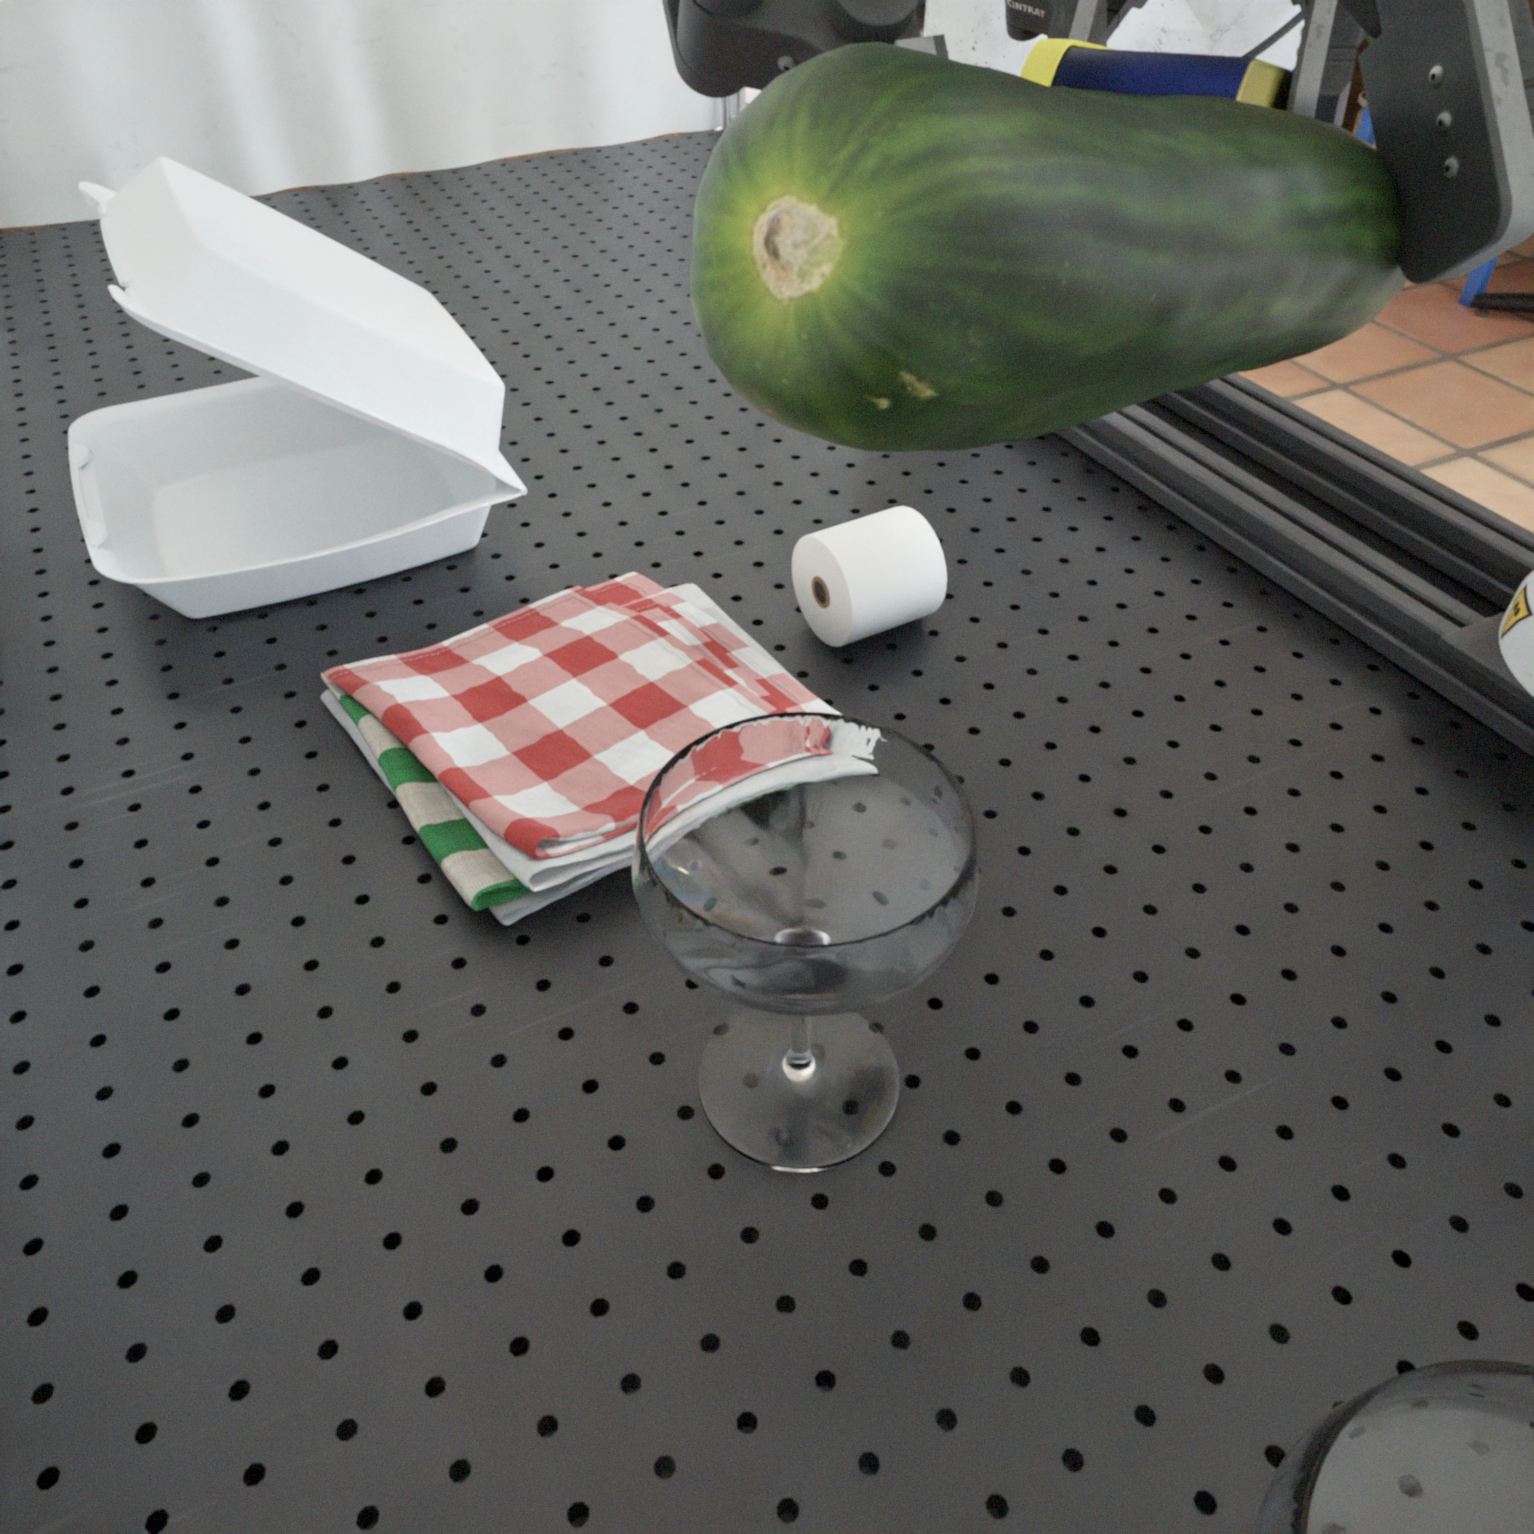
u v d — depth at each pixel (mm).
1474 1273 384
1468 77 170
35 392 855
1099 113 119
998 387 107
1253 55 712
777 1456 346
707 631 625
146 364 889
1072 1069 440
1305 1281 382
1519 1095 432
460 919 494
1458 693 588
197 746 574
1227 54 740
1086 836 528
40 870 515
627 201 1155
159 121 1111
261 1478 352
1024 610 654
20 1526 333
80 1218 399
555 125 1266
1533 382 2516
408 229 1100
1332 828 536
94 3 1038
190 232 556
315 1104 431
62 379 871
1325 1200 403
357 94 1164
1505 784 551
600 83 1252
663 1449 347
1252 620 646
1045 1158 414
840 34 161
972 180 92
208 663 622
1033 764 563
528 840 477
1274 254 144
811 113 93
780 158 93
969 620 650
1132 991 466
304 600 663
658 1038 451
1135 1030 453
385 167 1216
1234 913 495
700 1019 457
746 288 97
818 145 92
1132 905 498
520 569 685
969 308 96
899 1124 424
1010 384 108
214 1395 358
